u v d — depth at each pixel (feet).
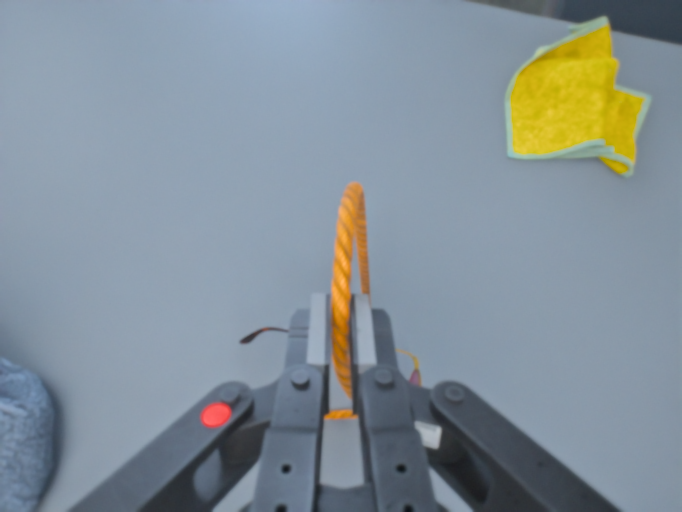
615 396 1.121
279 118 1.552
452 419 0.386
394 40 1.657
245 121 1.558
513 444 0.366
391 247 1.328
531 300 1.233
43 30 1.826
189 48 1.721
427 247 1.319
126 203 1.460
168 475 0.343
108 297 1.333
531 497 0.335
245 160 1.493
